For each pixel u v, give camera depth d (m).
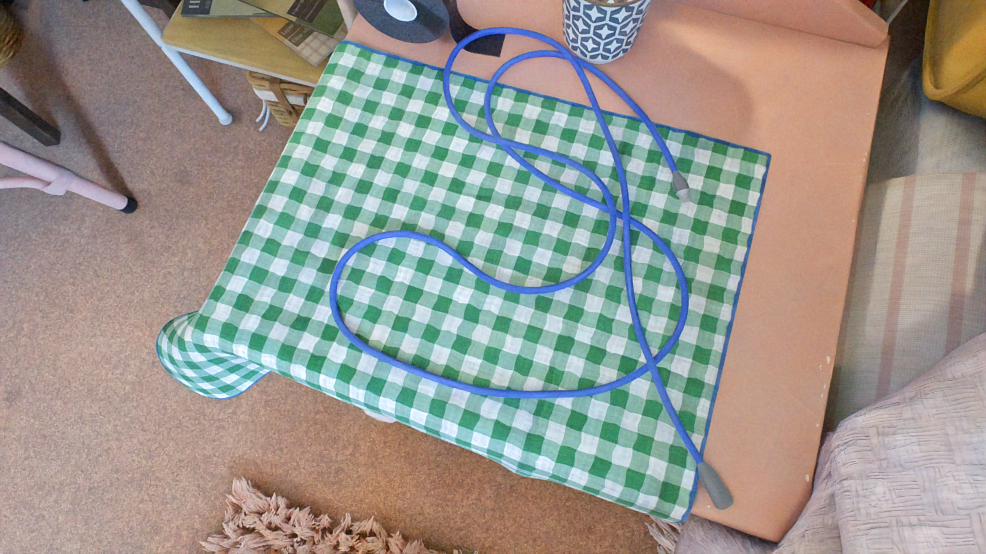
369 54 0.544
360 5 0.517
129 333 1.130
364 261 0.482
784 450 0.425
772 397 0.437
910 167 0.554
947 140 0.537
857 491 0.328
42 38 1.359
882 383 0.449
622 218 0.480
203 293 1.149
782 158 0.497
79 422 1.081
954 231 0.464
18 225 1.212
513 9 0.557
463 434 0.438
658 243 0.472
